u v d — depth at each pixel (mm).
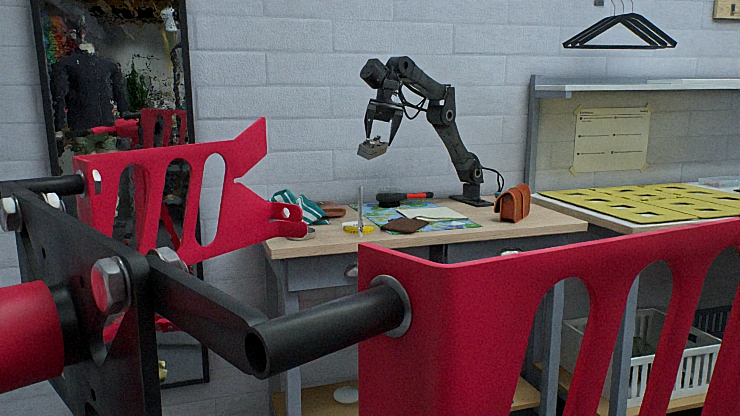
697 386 2154
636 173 2471
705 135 2546
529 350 2414
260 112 1942
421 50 2072
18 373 511
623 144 2419
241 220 1214
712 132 2553
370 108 1700
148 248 1029
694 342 2401
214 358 2065
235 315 335
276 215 1289
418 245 1661
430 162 2170
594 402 441
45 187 828
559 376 2289
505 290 378
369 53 2019
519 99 2232
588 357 428
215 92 1887
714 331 2629
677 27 2389
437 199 2191
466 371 376
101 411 525
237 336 337
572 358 2297
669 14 2363
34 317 517
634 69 2364
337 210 1876
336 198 2084
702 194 2282
